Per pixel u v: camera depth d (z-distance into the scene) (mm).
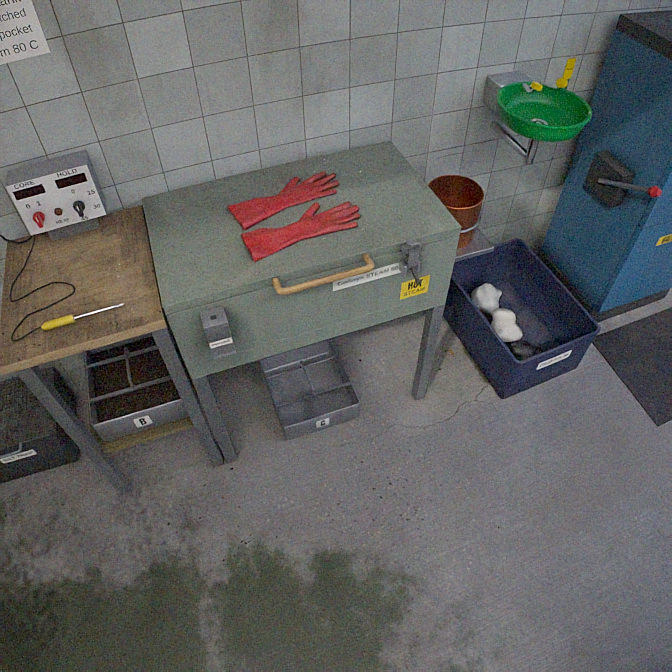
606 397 2062
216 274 1302
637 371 2132
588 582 1613
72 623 1547
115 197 1540
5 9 1066
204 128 1484
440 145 1839
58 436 1771
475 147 1902
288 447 1954
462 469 1886
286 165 1594
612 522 1737
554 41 1660
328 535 1743
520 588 1613
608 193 1844
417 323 2321
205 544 1723
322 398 2082
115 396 1680
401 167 1580
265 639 1533
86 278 1333
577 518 1753
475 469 1885
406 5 1409
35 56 1168
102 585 1628
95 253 1394
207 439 1742
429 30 1491
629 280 2064
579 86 1844
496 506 1794
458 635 1530
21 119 1264
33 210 1320
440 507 1798
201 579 1649
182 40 1276
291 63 1429
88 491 1838
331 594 1620
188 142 1498
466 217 1612
